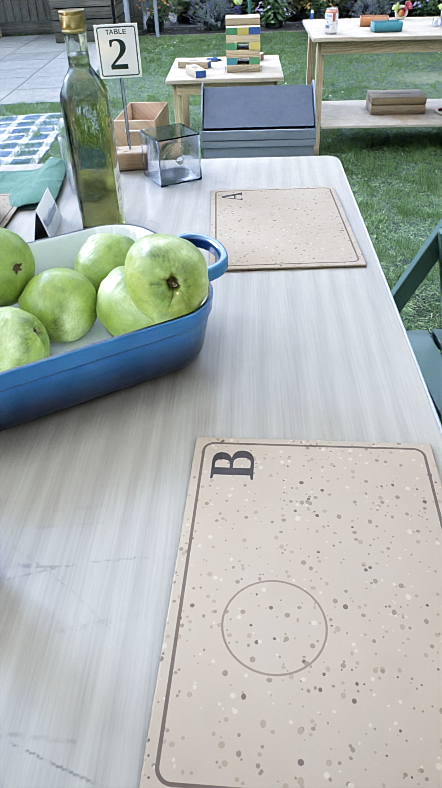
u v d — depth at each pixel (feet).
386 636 1.242
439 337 3.796
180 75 10.631
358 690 1.157
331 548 1.418
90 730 1.129
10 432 1.796
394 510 1.499
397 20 10.168
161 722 1.124
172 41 21.918
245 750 1.081
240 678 1.185
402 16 11.155
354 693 1.153
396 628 1.255
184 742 1.095
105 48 3.224
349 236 2.736
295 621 1.276
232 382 1.947
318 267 2.529
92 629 1.292
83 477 1.643
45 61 19.745
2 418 1.717
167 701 1.154
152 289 1.749
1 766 1.083
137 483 1.619
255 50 10.427
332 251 2.623
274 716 1.126
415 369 1.967
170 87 16.014
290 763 1.061
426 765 1.049
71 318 1.982
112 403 1.886
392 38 9.790
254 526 1.477
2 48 22.270
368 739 1.087
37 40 23.407
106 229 2.344
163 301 1.768
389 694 1.149
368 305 2.288
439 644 1.223
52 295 1.964
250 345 2.107
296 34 21.941
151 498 1.576
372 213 9.010
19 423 1.779
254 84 10.477
